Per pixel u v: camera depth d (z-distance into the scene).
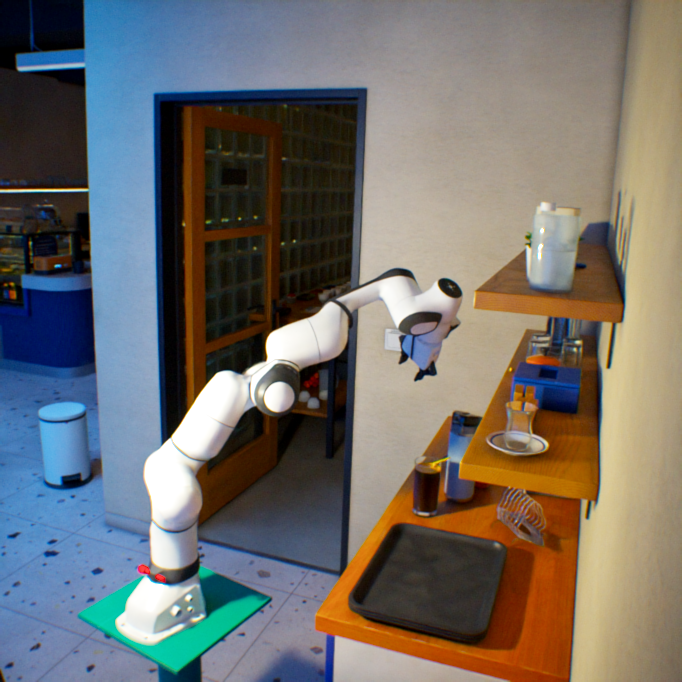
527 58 2.244
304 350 1.547
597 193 2.254
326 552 3.201
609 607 0.679
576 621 1.239
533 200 2.334
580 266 1.478
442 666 1.244
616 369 1.065
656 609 0.400
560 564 1.527
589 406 1.509
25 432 4.515
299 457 4.308
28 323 5.737
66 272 5.823
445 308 1.636
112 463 3.271
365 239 2.581
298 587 2.908
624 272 1.141
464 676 1.232
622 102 2.102
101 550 3.124
